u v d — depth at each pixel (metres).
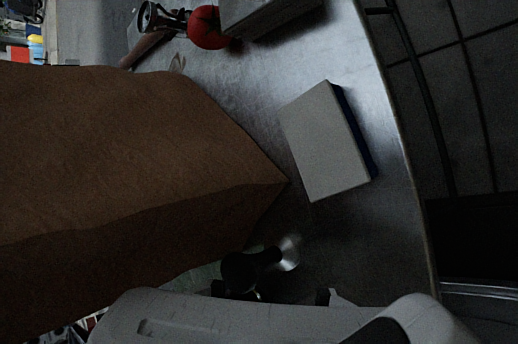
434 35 0.610
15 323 0.173
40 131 0.193
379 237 0.241
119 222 0.168
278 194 0.319
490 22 0.522
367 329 0.062
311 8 0.262
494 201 0.554
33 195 0.147
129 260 0.238
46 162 0.173
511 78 0.508
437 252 0.656
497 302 0.452
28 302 0.175
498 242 0.551
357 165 0.221
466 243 0.603
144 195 0.189
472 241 0.593
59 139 0.198
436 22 0.601
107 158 0.210
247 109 0.345
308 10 0.266
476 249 0.586
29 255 0.135
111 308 0.141
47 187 0.157
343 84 0.252
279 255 0.303
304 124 0.254
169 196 0.202
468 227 0.599
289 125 0.266
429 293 0.209
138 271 0.248
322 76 0.267
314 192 0.253
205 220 0.265
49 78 0.256
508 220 0.535
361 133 0.245
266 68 0.317
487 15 0.524
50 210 0.146
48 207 0.146
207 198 0.232
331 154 0.237
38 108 0.214
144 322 0.136
